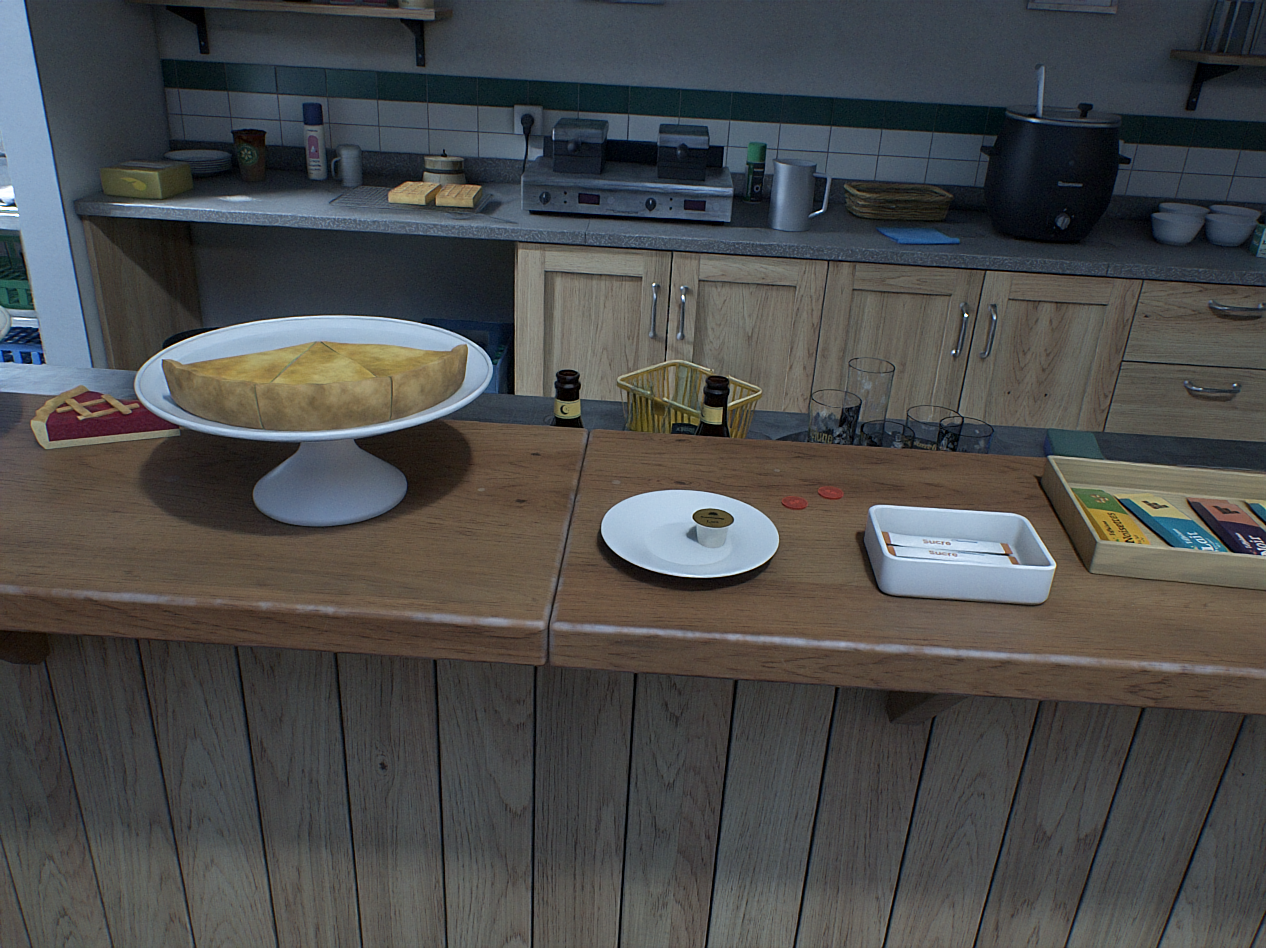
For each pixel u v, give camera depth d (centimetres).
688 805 105.5
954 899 109.4
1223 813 102.9
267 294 339.4
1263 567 82.4
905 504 94.1
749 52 301.5
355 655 99.3
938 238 273.0
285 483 86.7
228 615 75.0
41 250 268.1
